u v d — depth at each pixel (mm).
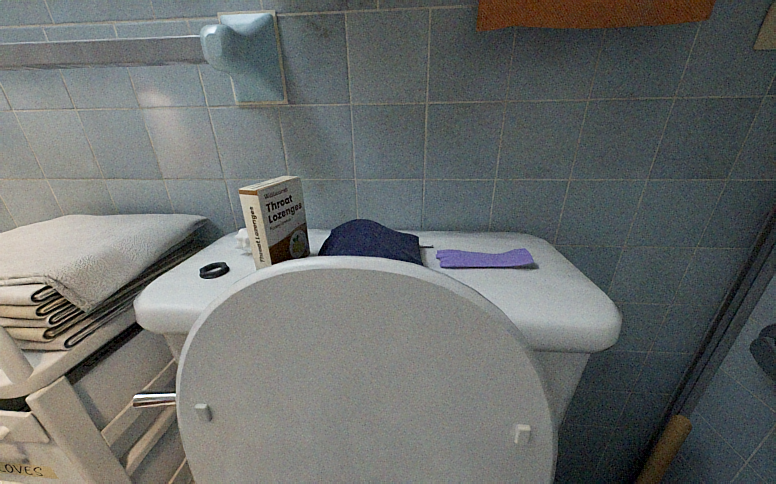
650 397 569
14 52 334
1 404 365
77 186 484
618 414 594
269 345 235
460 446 255
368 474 277
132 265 348
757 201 410
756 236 429
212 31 303
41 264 301
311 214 471
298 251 343
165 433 431
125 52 324
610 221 437
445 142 411
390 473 274
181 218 442
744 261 442
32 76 420
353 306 216
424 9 353
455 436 252
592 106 379
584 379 564
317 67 386
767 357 368
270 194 286
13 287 277
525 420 240
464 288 207
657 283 472
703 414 517
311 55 381
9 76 422
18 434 285
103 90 420
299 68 388
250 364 243
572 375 282
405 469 271
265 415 262
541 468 256
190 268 341
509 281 303
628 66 359
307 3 359
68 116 439
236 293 221
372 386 241
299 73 391
